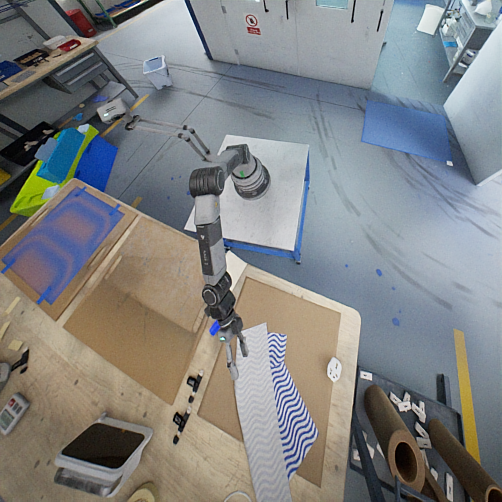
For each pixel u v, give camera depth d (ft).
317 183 6.220
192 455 1.890
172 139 7.399
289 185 3.801
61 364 2.297
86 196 3.704
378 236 5.190
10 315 2.585
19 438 1.933
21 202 4.646
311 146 7.124
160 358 2.332
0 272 2.911
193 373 2.270
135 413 2.063
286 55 9.035
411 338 3.900
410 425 2.923
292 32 8.107
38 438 1.937
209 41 9.927
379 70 9.885
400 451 2.329
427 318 4.091
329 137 7.360
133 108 8.505
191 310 2.640
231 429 1.999
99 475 1.570
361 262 4.817
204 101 8.715
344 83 9.117
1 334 2.446
